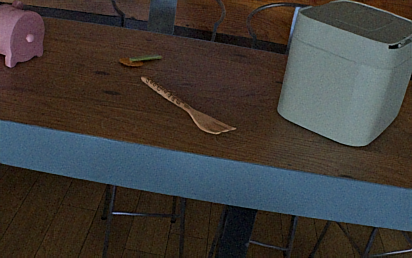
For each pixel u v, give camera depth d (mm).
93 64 1299
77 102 1098
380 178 1010
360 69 1036
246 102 1233
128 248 2279
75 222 2373
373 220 1027
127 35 1537
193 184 1014
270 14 2804
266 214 2672
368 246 2001
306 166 1008
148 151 988
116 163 1005
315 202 1015
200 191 1020
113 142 984
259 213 2671
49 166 1019
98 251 2227
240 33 2864
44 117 1018
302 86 1127
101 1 2830
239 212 1413
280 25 2828
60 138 988
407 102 1420
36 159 1014
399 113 1336
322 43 1066
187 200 2677
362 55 1024
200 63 1416
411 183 1011
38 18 1236
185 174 1005
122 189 2670
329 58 1067
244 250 1472
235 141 1054
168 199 2658
